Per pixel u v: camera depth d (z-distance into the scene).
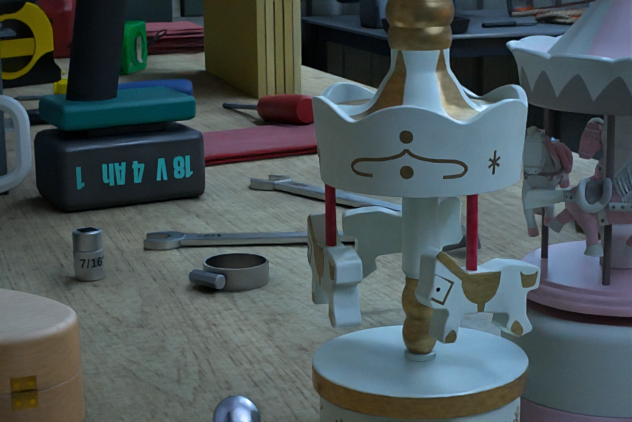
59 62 1.837
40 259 0.785
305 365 0.597
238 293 0.711
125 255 0.792
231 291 0.715
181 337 0.639
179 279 0.739
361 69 3.239
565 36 0.515
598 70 0.480
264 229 0.852
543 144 0.518
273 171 1.038
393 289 0.714
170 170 0.929
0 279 0.743
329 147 0.453
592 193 0.497
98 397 0.560
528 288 0.460
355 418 0.465
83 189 0.903
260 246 0.809
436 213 0.474
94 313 0.678
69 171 0.896
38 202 0.941
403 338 0.486
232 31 1.530
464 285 0.446
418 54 0.454
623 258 0.529
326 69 3.179
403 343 0.506
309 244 0.488
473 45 2.704
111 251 0.802
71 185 0.899
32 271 0.759
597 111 0.487
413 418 0.453
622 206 0.492
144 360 0.606
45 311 0.527
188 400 0.556
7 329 0.504
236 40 1.514
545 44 0.550
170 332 0.646
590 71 0.482
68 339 0.512
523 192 0.528
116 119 0.907
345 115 0.444
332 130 0.449
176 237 0.810
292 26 1.427
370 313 0.673
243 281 0.716
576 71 0.485
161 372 0.590
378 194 0.443
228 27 1.549
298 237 0.809
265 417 0.536
